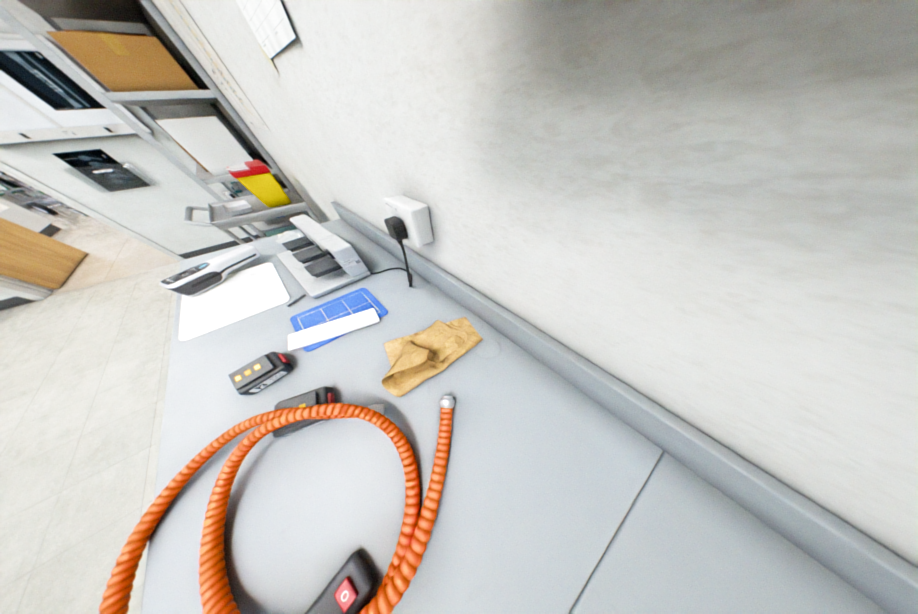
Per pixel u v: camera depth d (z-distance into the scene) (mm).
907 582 139
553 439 259
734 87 79
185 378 341
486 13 117
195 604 183
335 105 303
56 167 1405
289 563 198
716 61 78
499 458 248
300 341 374
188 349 383
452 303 440
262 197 1018
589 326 223
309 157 603
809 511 162
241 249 545
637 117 102
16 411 1104
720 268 116
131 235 1817
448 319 409
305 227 496
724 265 114
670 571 185
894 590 149
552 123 128
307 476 244
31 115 1215
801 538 180
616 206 133
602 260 163
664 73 88
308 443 268
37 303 1762
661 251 131
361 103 255
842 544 155
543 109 127
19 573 704
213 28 469
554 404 289
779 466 169
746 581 180
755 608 170
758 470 180
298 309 447
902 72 60
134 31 1235
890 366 96
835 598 172
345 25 194
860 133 69
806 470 156
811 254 91
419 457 252
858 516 150
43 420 1064
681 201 110
